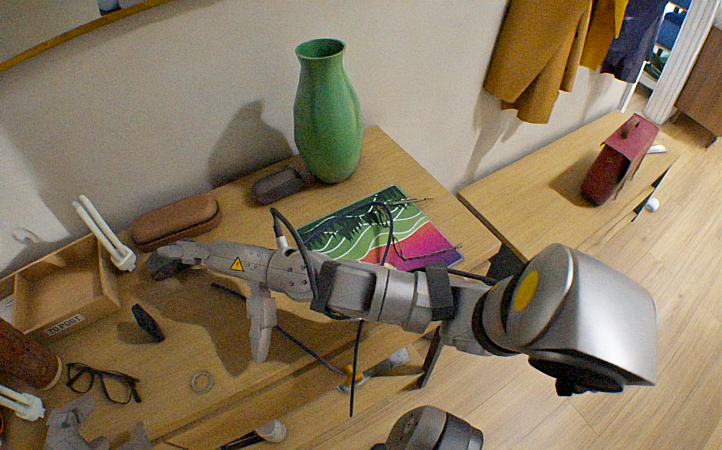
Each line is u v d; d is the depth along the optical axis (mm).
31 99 394
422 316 361
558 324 170
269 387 457
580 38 821
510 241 1015
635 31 991
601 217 1064
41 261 501
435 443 470
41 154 448
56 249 557
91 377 421
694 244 1512
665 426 991
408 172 674
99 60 423
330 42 522
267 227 596
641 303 172
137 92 487
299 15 549
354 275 368
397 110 811
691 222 1608
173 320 486
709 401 1015
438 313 357
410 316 362
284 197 640
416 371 1049
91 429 373
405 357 1055
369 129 763
